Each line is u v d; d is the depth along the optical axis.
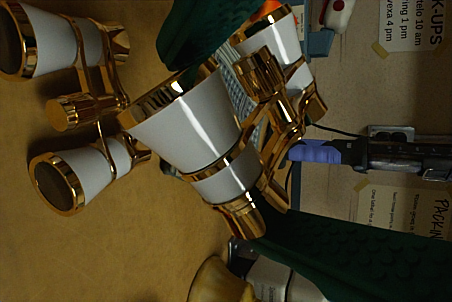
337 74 0.631
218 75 0.060
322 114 0.116
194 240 0.239
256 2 0.050
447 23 0.512
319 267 0.055
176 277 0.213
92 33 0.103
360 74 0.608
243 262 0.322
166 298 0.200
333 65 0.631
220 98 0.059
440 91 0.543
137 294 0.169
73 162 0.098
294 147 0.414
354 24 0.592
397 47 0.562
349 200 0.676
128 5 0.149
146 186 0.175
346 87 0.628
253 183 0.069
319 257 0.056
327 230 0.065
